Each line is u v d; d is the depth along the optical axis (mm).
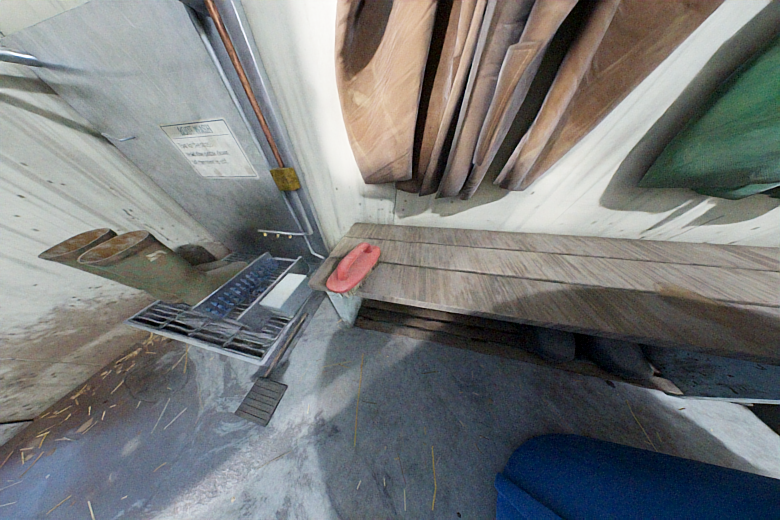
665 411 445
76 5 320
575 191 379
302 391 522
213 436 452
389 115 291
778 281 300
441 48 239
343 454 414
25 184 436
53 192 471
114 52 344
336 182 496
